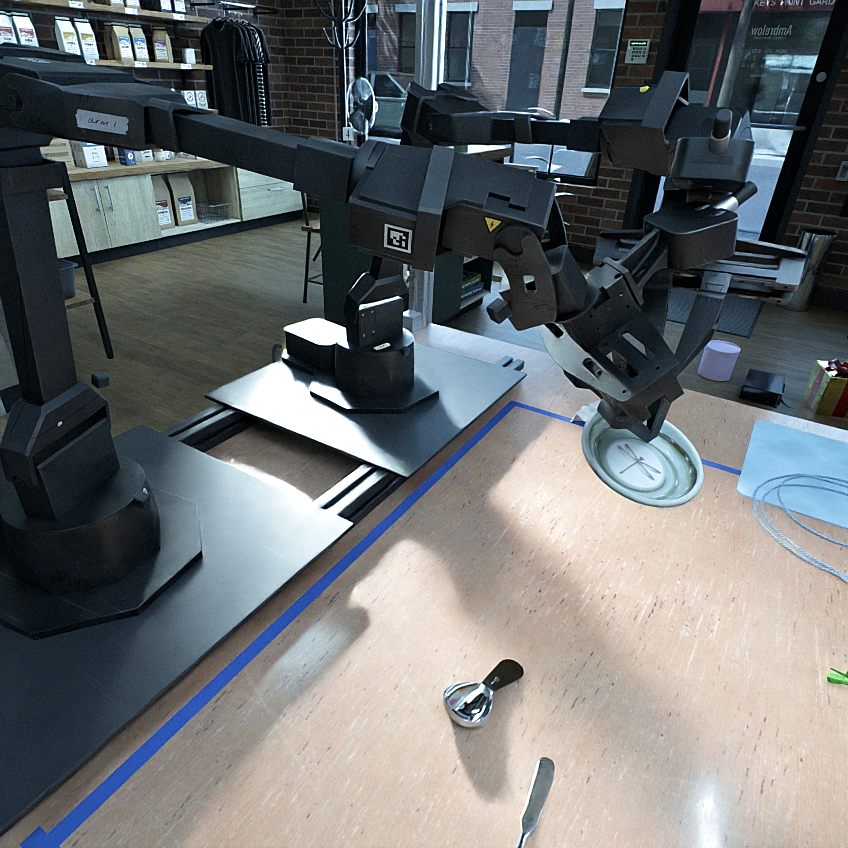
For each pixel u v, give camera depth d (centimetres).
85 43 374.7
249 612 54.8
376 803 45.2
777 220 399.0
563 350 42.6
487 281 358.2
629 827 44.4
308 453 86.5
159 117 34.7
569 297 38.0
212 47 453.7
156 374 266.7
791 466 87.9
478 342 125.7
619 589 65.4
